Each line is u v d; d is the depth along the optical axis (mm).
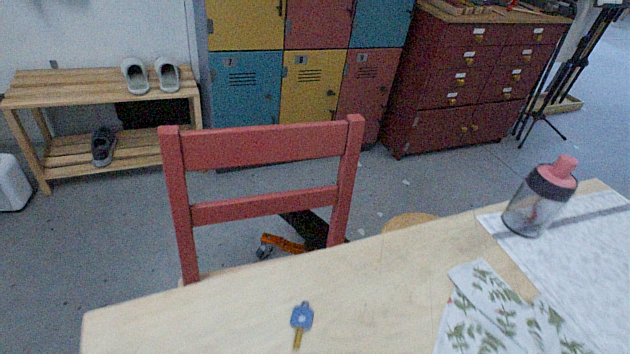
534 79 2036
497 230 609
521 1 2045
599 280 552
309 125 642
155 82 1472
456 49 1649
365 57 1595
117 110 1836
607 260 588
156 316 421
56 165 1492
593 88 3394
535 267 555
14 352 1021
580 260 580
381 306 470
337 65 1565
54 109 1664
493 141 2344
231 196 1622
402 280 507
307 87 1576
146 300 434
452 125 1978
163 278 1259
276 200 711
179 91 1441
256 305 448
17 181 1351
